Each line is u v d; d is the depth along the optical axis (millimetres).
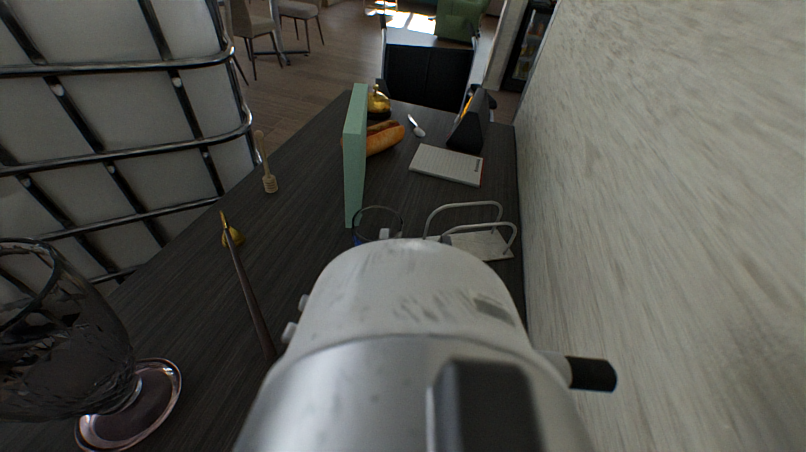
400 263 92
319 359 54
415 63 1525
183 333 327
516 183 617
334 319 76
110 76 693
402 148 664
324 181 547
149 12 644
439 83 1622
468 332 56
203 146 860
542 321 345
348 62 3750
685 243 180
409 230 482
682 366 162
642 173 236
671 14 253
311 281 392
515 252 474
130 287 357
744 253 145
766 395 123
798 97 140
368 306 77
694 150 191
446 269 92
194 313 344
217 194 1011
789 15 154
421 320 72
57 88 651
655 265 199
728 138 170
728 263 152
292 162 577
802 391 112
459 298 82
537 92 666
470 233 487
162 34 680
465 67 1588
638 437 178
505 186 604
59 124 702
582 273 286
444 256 98
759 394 125
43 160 713
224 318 344
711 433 139
